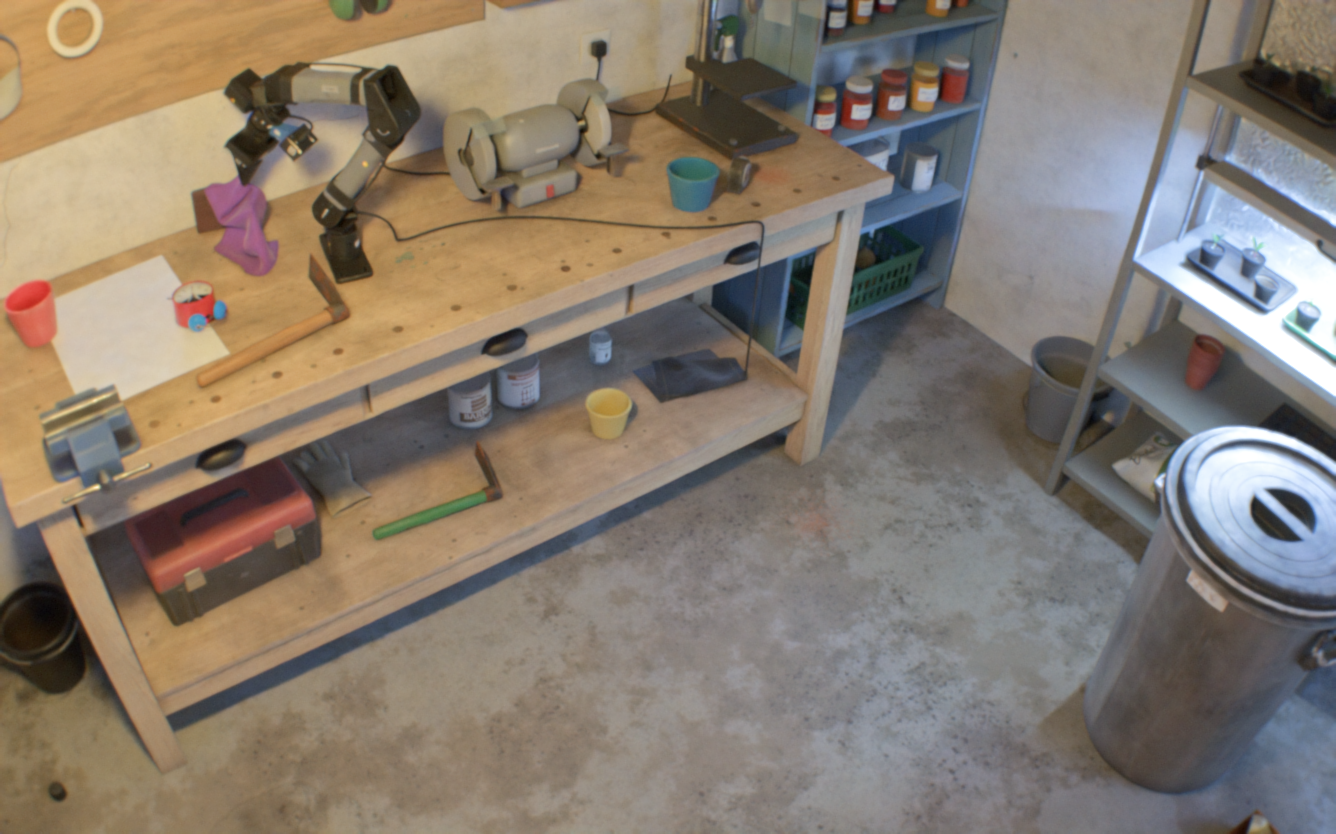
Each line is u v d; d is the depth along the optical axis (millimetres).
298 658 2464
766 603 2723
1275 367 2790
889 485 3078
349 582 2348
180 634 2180
